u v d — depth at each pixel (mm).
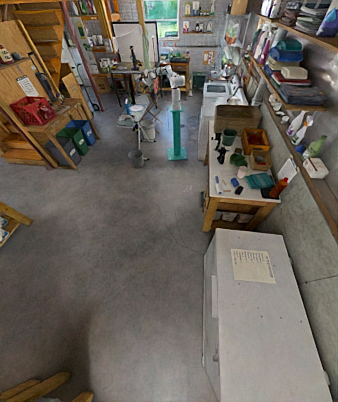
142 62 4356
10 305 1698
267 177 1522
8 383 1353
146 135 3265
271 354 842
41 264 1954
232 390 768
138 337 1517
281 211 1437
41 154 2813
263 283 1048
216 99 2730
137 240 2120
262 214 1644
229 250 1187
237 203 1628
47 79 2727
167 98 5014
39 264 1955
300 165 1258
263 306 971
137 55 4298
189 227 2222
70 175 2926
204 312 1515
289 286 1034
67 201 2553
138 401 1278
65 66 3376
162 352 1450
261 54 1914
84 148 3254
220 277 1075
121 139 3629
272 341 873
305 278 1085
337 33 932
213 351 1010
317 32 982
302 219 1165
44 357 1446
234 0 2948
